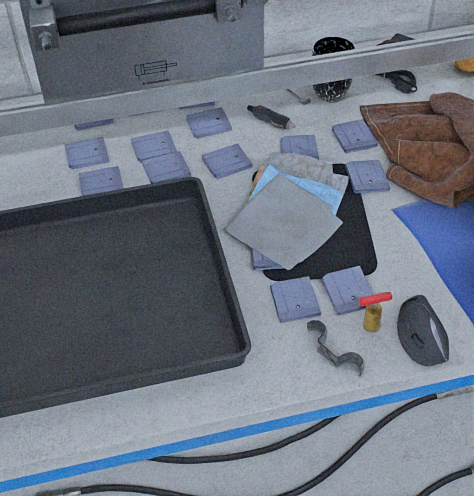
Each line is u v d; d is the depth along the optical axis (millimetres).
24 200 1264
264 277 1149
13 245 1195
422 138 1295
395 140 1255
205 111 1388
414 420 1718
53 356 1062
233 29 1187
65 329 1091
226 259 1173
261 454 1667
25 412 1005
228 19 1091
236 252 1182
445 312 1101
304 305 1104
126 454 1013
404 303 1107
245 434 1048
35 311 1112
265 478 1637
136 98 1228
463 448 1672
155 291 1131
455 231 1198
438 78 1448
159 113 1400
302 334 1081
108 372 1044
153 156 1314
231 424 1012
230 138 1352
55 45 1082
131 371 1044
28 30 1110
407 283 1136
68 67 1168
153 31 1158
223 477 1641
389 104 1395
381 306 1060
